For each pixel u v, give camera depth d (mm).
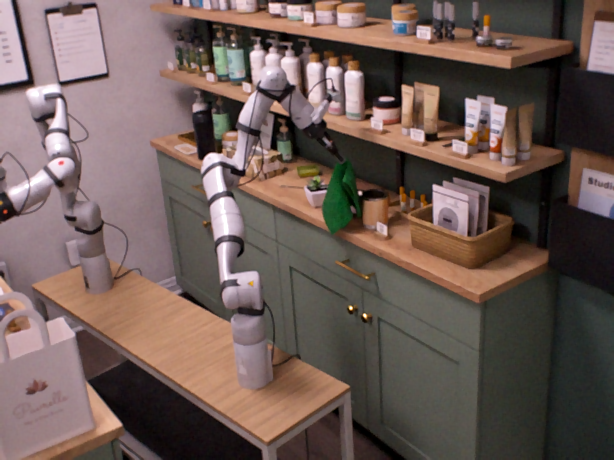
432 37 2074
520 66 1884
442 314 2134
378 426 2598
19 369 1561
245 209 2938
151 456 2528
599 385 2169
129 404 2635
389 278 2292
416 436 2438
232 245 2014
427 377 2295
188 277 3658
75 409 1666
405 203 2455
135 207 3632
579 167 1992
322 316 2708
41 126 2307
